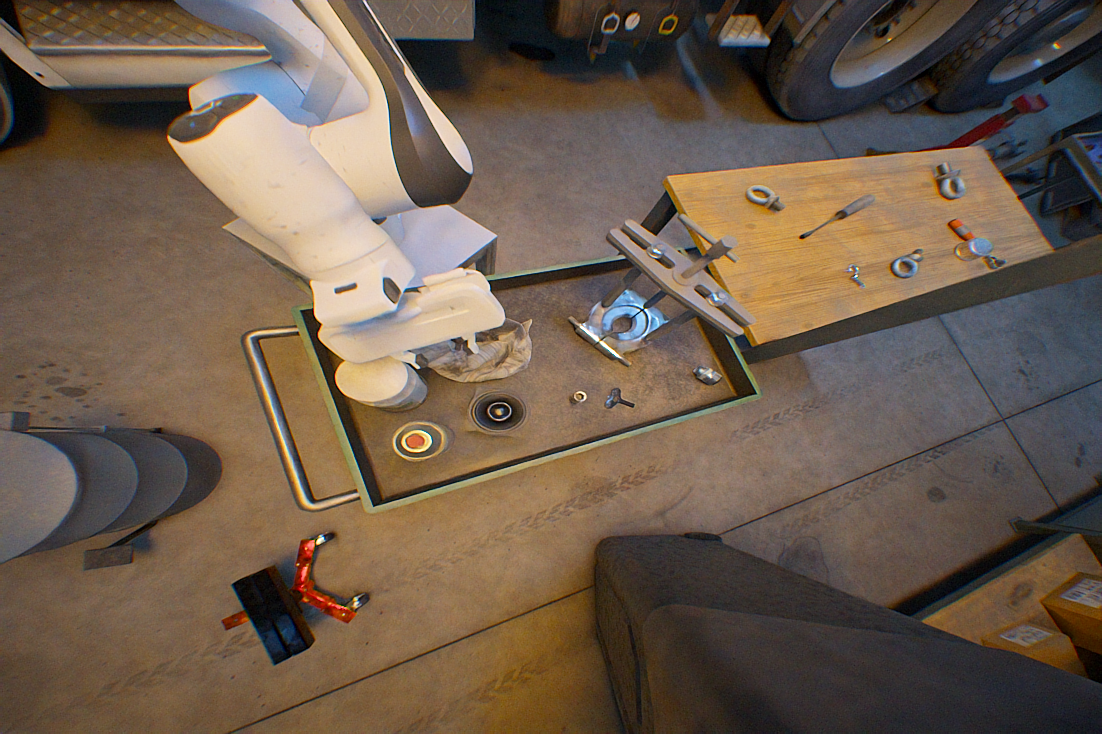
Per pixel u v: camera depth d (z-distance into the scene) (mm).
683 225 1849
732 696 486
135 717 1037
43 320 1209
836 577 1574
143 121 1423
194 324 1297
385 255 330
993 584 1470
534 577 1332
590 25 1448
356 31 262
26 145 1320
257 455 1244
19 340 1183
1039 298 2293
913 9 1827
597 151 1846
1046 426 2045
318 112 492
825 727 419
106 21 1017
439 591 1260
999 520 1825
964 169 978
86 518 803
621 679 947
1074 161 1204
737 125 2098
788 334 730
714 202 771
